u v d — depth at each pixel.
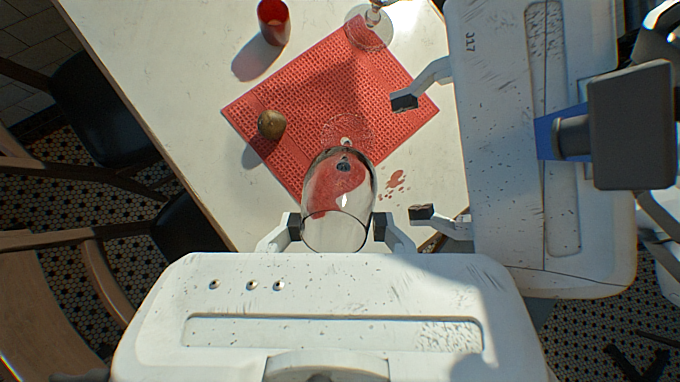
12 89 0.893
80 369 0.434
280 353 0.103
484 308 0.121
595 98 0.076
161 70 0.504
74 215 1.108
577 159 0.114
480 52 0.147
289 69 0.539
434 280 0.134
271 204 0.505
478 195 0.162
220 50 0.525
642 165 0.072
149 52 0.505
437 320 0.120
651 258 1.500
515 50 0.139
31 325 0.418
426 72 0.171
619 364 1.359
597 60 0.123
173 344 0.113
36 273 0.462
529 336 0.111
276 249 0.166
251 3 0.546
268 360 0.106
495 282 0.131
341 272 0.140
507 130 0.148
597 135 0.077
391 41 0.583
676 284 0.405
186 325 0.123
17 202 1.083
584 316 1.396
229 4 0.539
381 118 0.555
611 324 1.413
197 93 0.509
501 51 0.142
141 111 0.490
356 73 0.559
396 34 0.587
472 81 0.152
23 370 0.377
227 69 0.523
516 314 0.118
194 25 0.524
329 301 0.127
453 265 0.140
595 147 0.079
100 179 0.737
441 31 0.605
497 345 0.109
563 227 0.145
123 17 0.505
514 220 0.154
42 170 0.580
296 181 0.514
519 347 0.107
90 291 1.084
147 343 0.110
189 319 0.125
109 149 0.743
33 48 0.831
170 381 0.095
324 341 0.115
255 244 0.492
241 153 0.508
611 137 0.075
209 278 0.140
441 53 0.598
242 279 0.138
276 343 0.115
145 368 0.099
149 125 0.489
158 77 0.502
